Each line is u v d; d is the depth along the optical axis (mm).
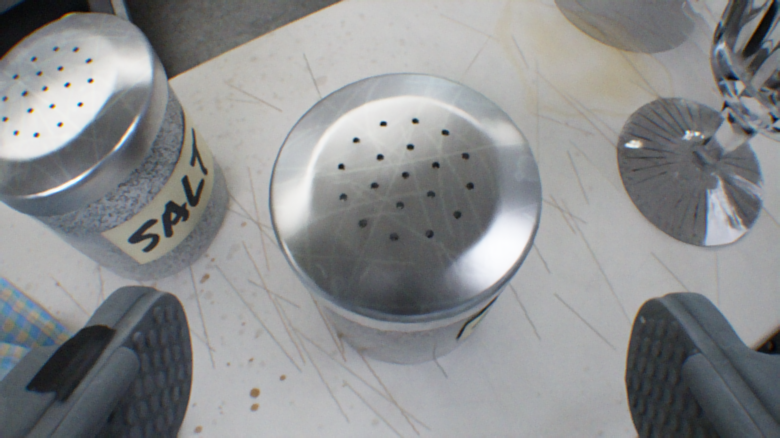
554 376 211
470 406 208
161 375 93
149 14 485
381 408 208
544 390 209
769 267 225
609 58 266
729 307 219
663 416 88
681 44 270
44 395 65
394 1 280
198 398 209
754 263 226
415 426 205
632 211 236
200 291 225
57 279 227
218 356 215
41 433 60
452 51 267
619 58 266
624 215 235
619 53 267
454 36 271
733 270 225
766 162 245
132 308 90
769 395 65
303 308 222
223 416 207
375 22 275
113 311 87
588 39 270
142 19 483
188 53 466
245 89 261
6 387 66
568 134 250
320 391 210
